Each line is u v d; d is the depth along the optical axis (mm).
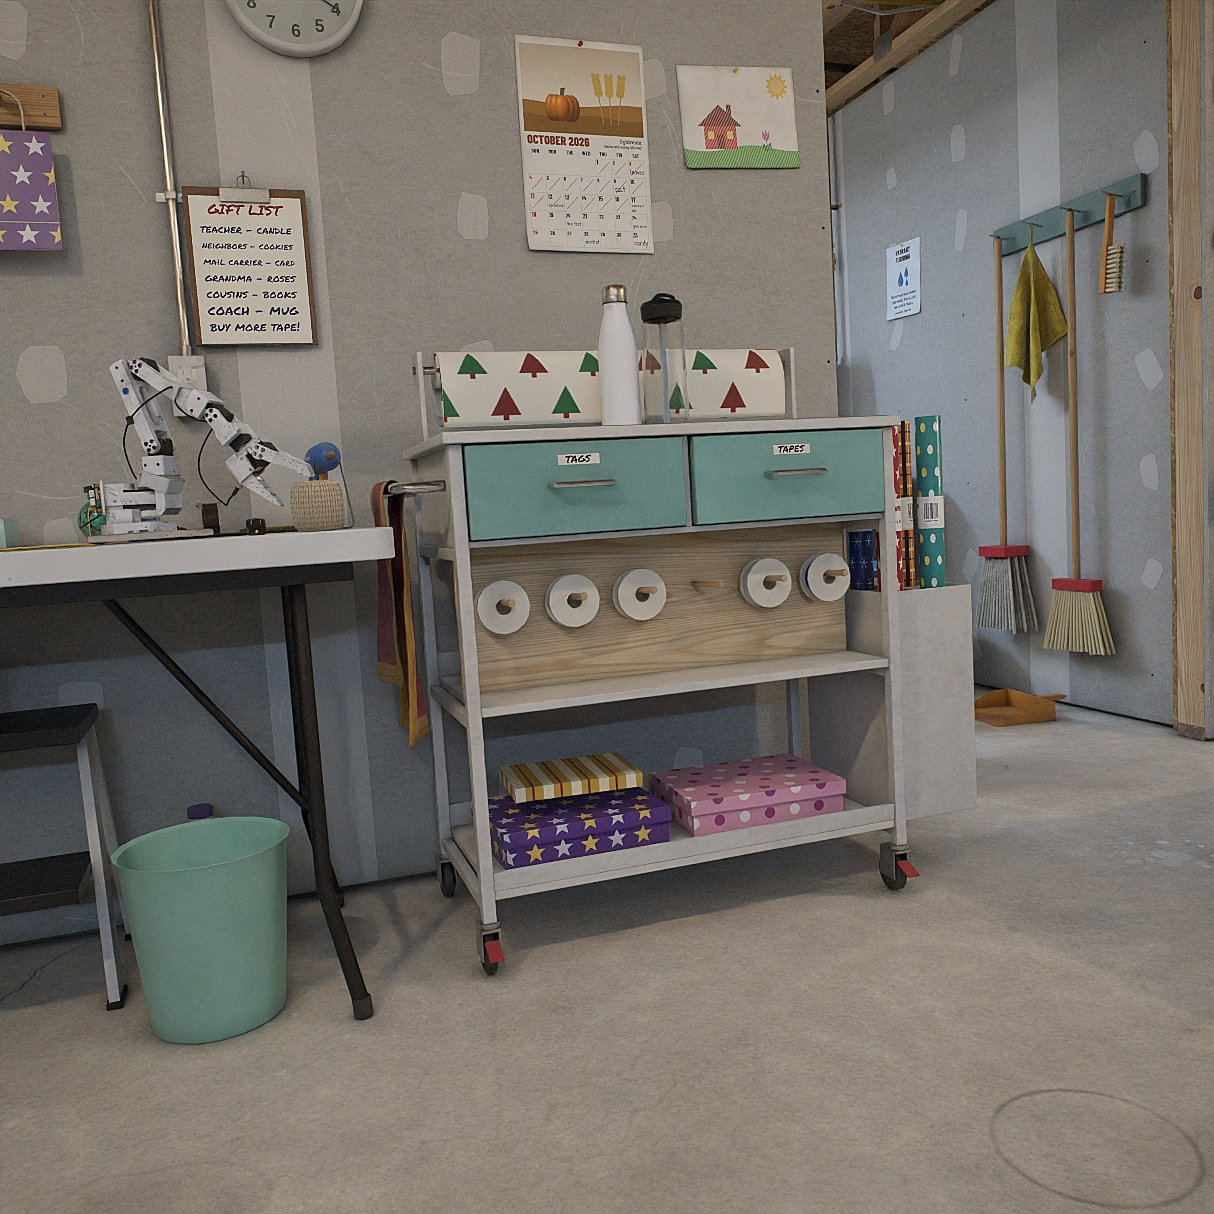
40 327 1886
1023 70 3374
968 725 2023
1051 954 1662
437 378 1907
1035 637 3554
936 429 1985
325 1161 1241
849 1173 1160
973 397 3743
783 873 2088
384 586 1758
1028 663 3598
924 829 2302
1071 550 3364
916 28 3685
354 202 2047
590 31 2175
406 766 2158
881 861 1974
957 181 3721
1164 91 2887
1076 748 2904
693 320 2295
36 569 1356
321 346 2045
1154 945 1671
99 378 1923
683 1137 1245
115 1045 1554
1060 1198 1099
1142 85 2953
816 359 2400
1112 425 3162
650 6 2214
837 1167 1172
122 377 1531
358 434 2080
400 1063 1453
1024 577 3530
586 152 2189
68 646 1937
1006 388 3580
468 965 1754
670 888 2045
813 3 2335
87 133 1888
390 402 2096
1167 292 2936
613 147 2207
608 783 1848
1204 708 2885
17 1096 1429
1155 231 2955
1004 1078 1326
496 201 2137
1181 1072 1315
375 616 2116
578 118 2178
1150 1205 1080
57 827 1953
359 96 2036
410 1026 1557
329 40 1979
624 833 1844
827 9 3462
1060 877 1978
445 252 2111
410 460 1967
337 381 2060
